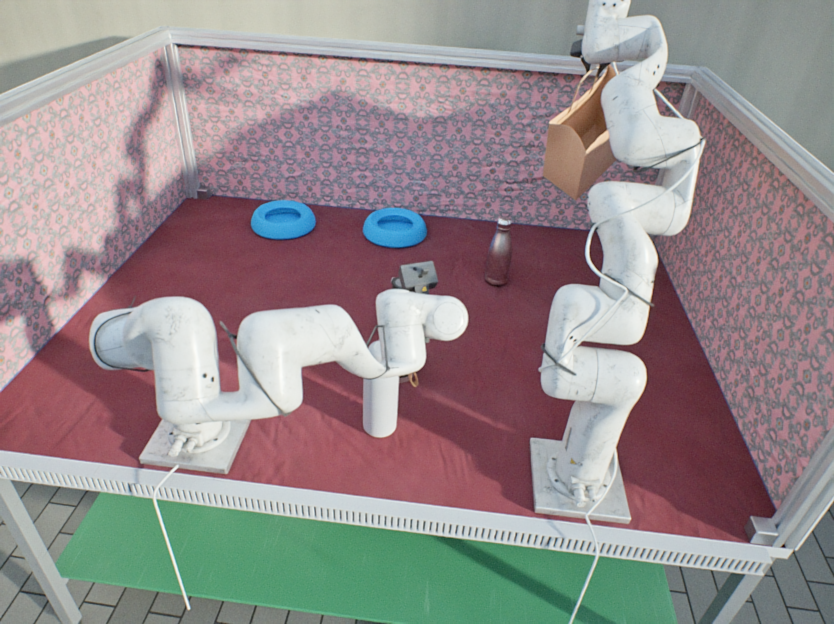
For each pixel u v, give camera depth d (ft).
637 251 3.168
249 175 7.045
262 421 4.305
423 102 6.332
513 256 6.398
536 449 4.135
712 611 4.274
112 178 5.577
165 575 5.204
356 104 6.423
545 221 6.959
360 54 6.000
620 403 3.359
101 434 4.134
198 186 7.153
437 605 5.104
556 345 3.314
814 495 3.360
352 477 3.940
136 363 3.159
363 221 6.888
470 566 5.412
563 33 6.094
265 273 5.896
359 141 6.656
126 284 5.628
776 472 3.922
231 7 6.347
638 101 3.289
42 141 4.589
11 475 3.963
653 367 5.004
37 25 6.707
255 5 6.306
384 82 6.258
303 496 3.813
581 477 3.751
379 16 6.218
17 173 4.362
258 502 3.830
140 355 2.808
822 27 5.774
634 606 5.176
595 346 5.199
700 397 4.730
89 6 6.519
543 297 5.784
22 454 3.970
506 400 4.600
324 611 5.016
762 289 4.338
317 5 6.231
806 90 6.111
